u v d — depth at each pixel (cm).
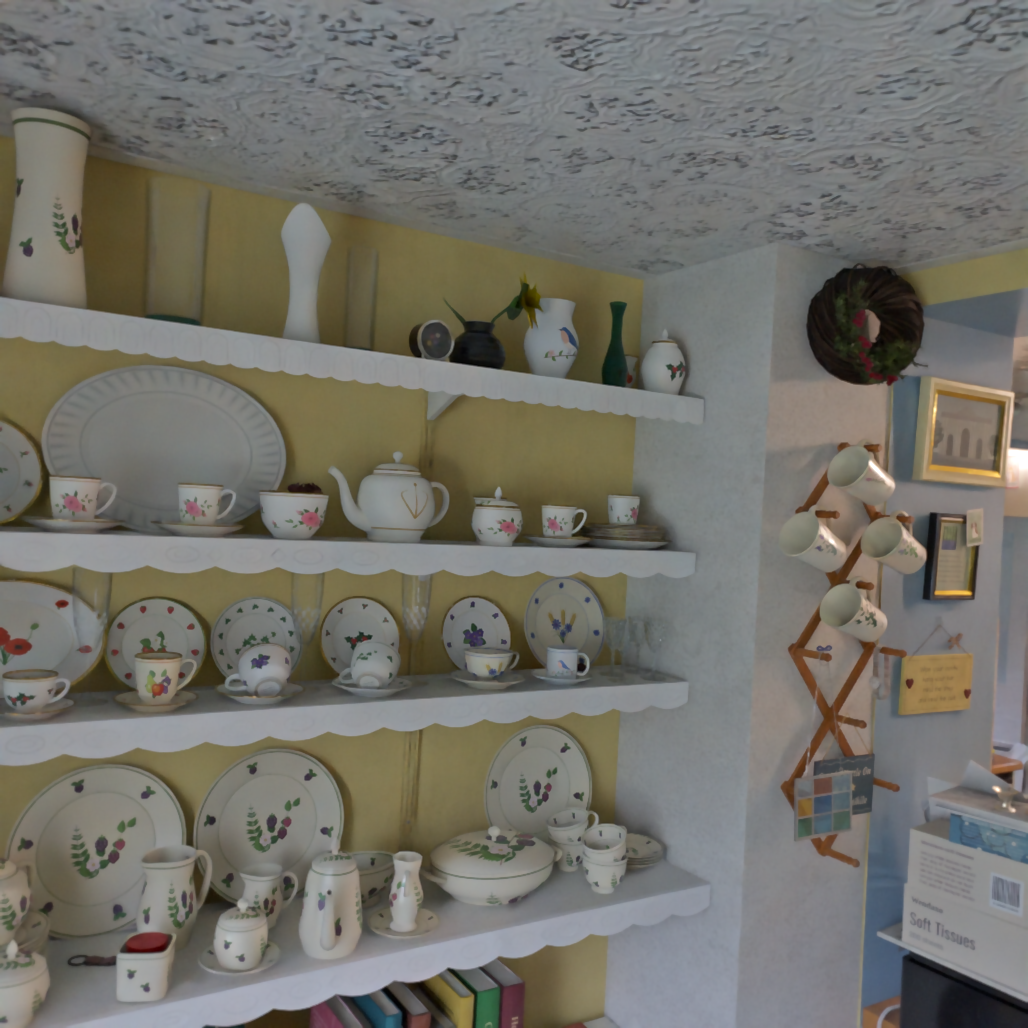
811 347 180.3
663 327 203.1
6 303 125.8
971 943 175.5
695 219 166.4
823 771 180.0
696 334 194.2
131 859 155.5
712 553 187.6
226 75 119.7
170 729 138.5
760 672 178.2
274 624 167.7
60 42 113.6
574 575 202.5
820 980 189.6
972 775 187.7
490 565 165.6
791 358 179.7
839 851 191.5
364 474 176.6
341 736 176.0
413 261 180.4
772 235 173.4
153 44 112.6
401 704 157.7
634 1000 202.0
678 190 152.2
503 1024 167.3
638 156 138.8
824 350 177.3
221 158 149.1
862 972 195.7
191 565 139.1
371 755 179.2
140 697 141.5
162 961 131.2
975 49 103.7
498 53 109.9
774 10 97.8
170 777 160.2
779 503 179.4
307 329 151.6
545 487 197.8
